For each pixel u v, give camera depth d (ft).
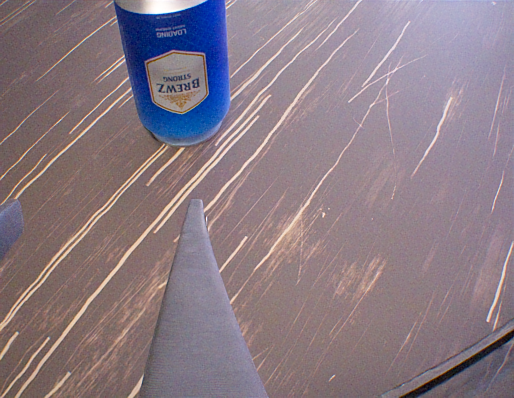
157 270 0.928
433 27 1.425
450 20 1.459
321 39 1.362
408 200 1.025
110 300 0.887
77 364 0.805
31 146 1.124
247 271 0.928
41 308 0.869
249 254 0.950
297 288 0.906
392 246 0.958
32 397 0.756
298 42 1.352
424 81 1.261
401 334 0.845
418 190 1.041
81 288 0.900
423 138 1.134
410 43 1.365
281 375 0.804
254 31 1.384
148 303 0.885
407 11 1.475
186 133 1.047
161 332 0.265
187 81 0.937
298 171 1.072
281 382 0.796
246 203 1.022
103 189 1.044
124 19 0.840
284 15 1.437
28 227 0.982
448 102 1.213
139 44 0.868
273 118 1.168
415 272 0.921
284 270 0.929
